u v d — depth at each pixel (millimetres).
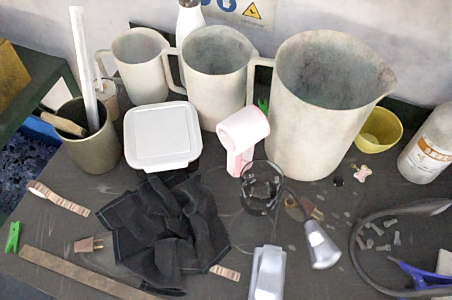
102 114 755
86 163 732
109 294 646
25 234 700
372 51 637
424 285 624
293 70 729
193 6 701
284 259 671
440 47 673
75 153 705
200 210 692
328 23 722
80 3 936
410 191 765
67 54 1144
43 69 1088
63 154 795
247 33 817
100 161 736
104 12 931
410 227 723
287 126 645
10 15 1089
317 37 673
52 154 1538
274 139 716
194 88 722
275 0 723
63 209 728
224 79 679
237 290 655
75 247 677
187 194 728
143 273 644
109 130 708
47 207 730
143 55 853
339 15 699
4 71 962
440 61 696
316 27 739
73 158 740
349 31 719
